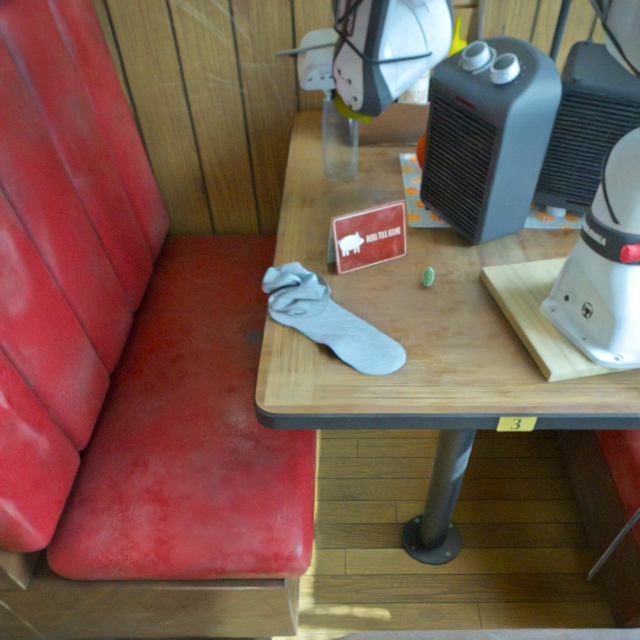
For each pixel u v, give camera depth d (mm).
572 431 1478
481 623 1353
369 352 798
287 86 1321
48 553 959
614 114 832
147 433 1102
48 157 971
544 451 1695
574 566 1453
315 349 806
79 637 1204
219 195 1527
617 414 736
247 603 1073
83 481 1033
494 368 786
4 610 1082
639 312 729
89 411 1063
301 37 1245
